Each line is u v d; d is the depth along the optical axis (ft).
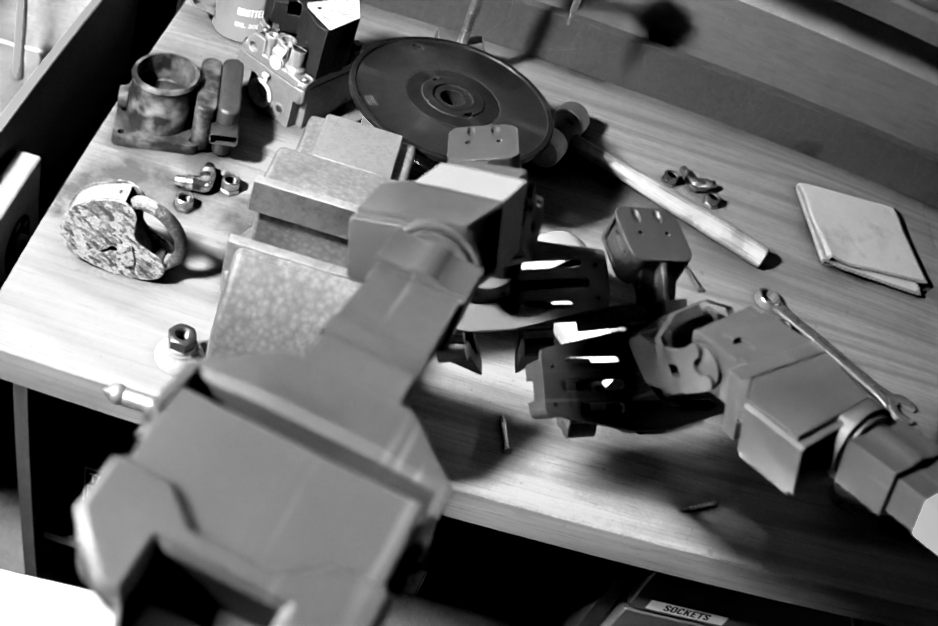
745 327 2.009
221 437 1.143
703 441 3.307
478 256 1.719
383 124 3.291
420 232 1.712
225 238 3.292
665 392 2.228
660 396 2.237
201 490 1.089
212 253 3.235
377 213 1.762
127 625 1.007
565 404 2.282
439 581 4.340
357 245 1.774
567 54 4.488
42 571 4.100
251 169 3.536
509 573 4.462
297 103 3.642
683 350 2.049
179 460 1.106
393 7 4.428
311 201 2.649
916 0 3.900
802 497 3.269
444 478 1.243
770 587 3.089
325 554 1.084
